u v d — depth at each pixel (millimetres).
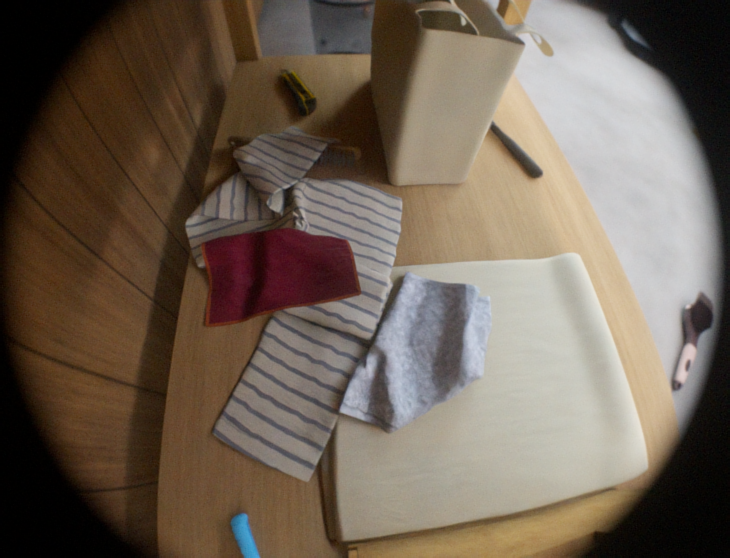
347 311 428
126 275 431
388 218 543
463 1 528
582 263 501
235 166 592
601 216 866
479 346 417
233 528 317
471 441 382
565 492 353
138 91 457
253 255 481
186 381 406
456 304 427
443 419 393
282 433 380
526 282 490
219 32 831
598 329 441
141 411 436
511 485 357
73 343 319
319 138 582
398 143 499
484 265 502
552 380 421
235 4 650
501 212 567
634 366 438
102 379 361
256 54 764
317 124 659
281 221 502
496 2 1614
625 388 402
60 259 307
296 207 505
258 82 729
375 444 376
